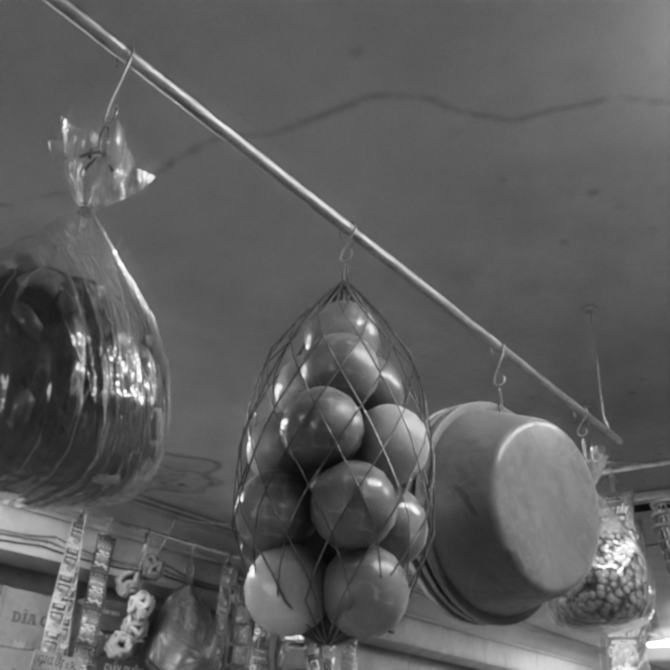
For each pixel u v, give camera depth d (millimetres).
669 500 1942
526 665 5827
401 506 904
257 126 1365
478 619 1186
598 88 1256
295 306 1896
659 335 1942
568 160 1405
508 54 1204
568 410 2363
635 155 1387
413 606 4841
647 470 2789
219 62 1243
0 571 3209
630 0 1111
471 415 1265
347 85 1273
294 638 3693
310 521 873
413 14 1148
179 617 3196
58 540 3166
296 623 824
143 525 3443
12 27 1201
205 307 1919
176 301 1900
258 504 860
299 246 1676
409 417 922
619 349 2014
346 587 804
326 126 1357
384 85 1270
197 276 1798
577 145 1371
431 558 1156
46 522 3146
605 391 2236
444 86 1266
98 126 1382
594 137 1352
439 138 1371
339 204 1544
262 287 1827
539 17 1143
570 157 1398
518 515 1144
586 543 1227
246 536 869
